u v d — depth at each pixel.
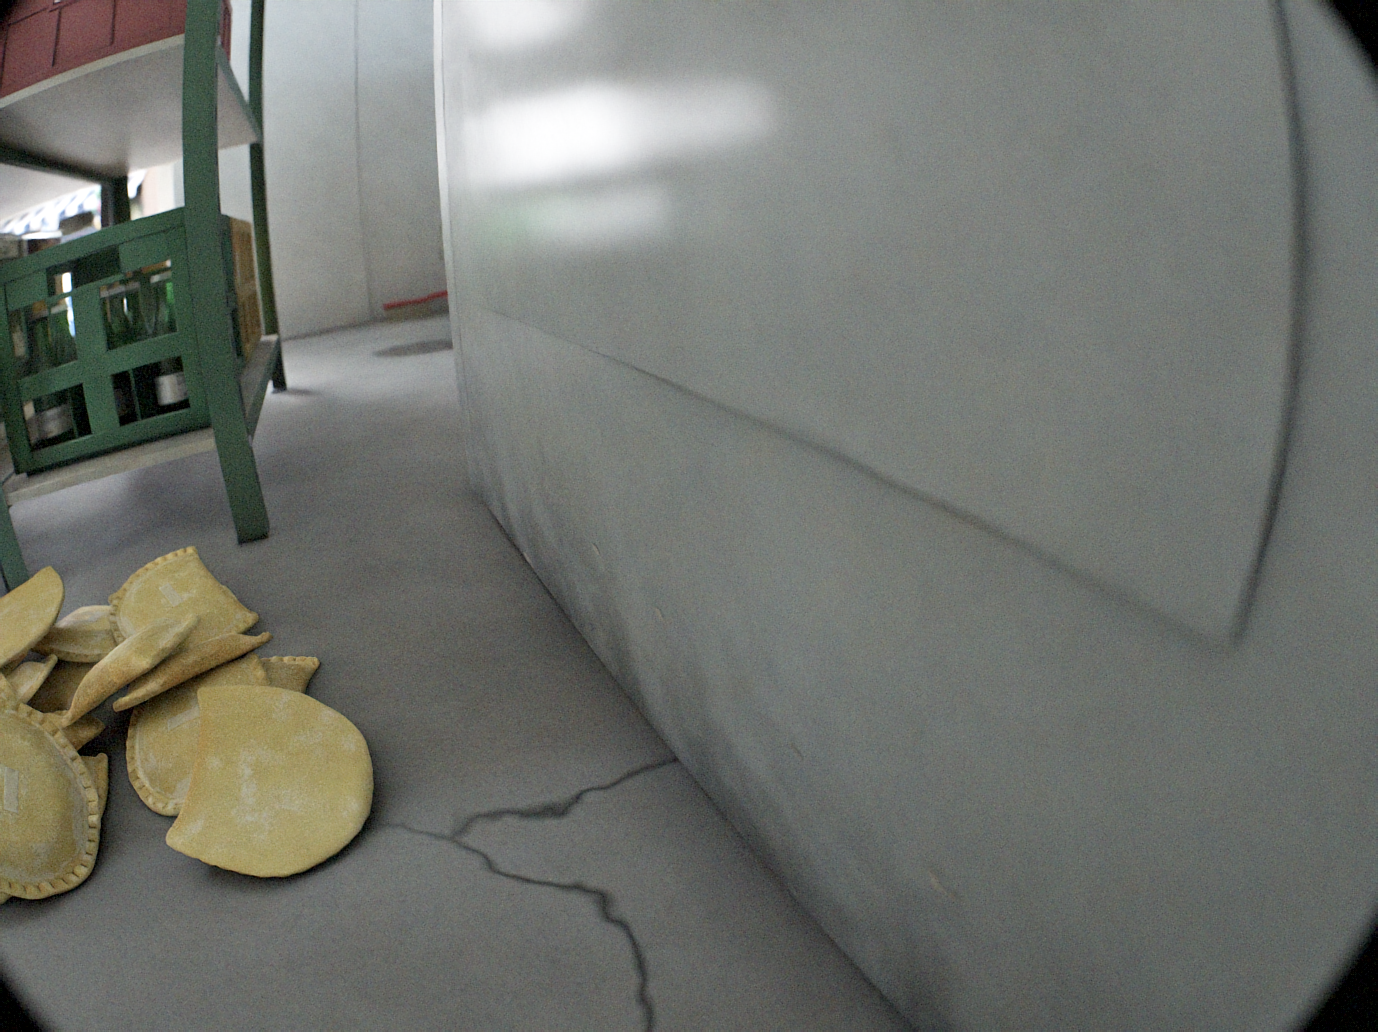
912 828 0.223
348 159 2.133
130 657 0.376
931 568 0.197
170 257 0.637
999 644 0.177
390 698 0.480
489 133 0.498
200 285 0.625
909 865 0.227
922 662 0.207
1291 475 0.097
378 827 0.366
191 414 0.703
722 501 0.300
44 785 0.288
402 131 2.179
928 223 0.165
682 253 0.279
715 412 0.290
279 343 1.418
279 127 1.983
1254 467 0.102
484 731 0.449
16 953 0.212
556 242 0.407
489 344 0.621
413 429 1.089
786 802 0.301
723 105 0.229
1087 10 0.104
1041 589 0.161
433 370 1.489
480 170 0.539
